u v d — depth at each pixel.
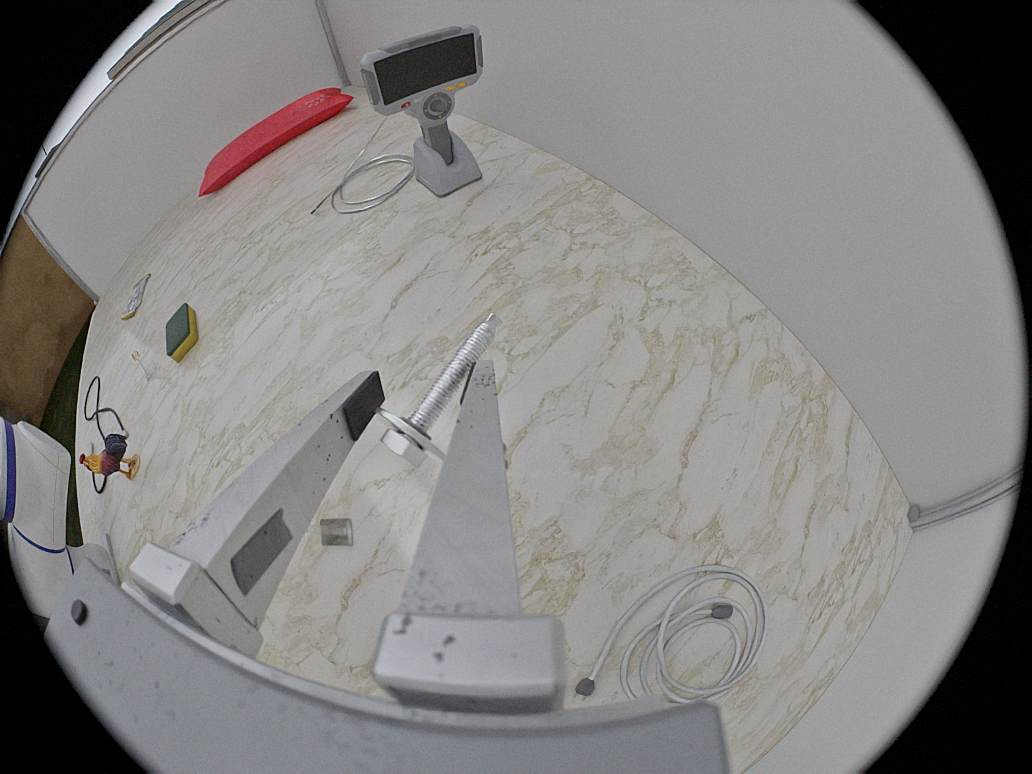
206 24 0.298
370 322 0.418
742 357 0.359
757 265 0.357
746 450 0.318
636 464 0.327
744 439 0.323
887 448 0.272
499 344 0.390
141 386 0.439
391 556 0.312
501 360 0.382
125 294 0.601
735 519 0.293
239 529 0.059
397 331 0.409
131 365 0.469
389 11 0.447
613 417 0.347
